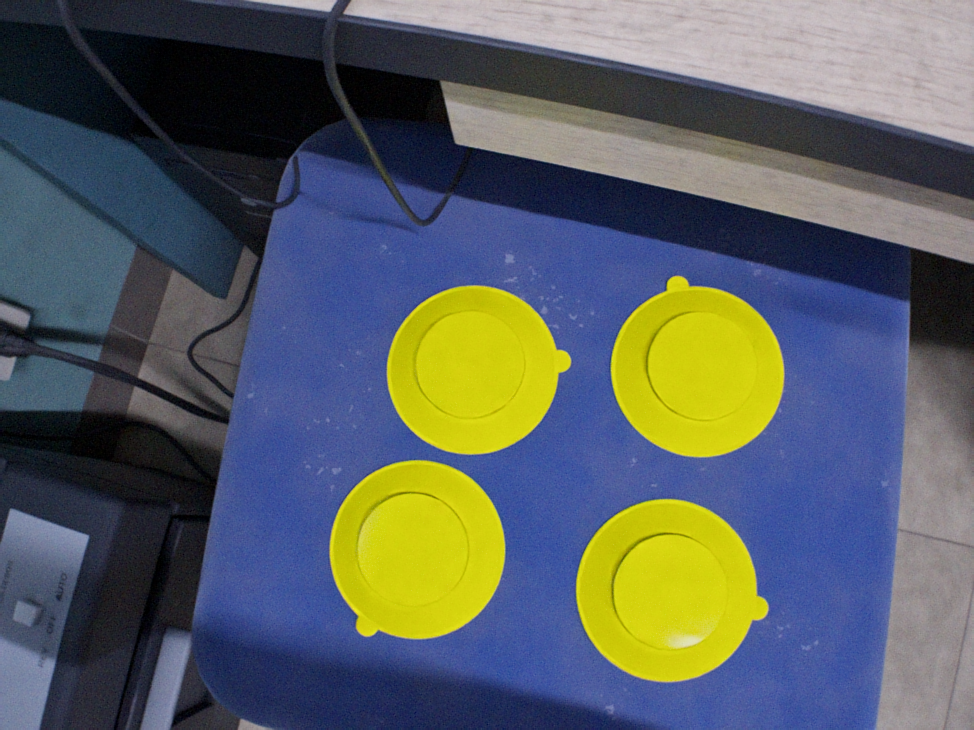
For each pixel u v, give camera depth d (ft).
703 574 1.432
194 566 2.234
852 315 1.567
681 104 0.764
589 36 0.743
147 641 2.047
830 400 1.537
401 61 0.821
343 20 0.768
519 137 0.983
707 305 1.551
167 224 2.731
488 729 1.475
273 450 1.608
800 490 1.507
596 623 1.469
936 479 2.982
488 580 1.503
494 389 1.527
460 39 0.753
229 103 2.204
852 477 1.508
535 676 1.482
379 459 1.578
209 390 3.281
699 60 0.730
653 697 1.458
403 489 1.525
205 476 3.173
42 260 2.531
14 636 1.760
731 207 1.630
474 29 0.755
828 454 1.518
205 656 1.555
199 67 2.237
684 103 0.761
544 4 0.754
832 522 1.494
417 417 1.568
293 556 1.560
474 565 1.489
